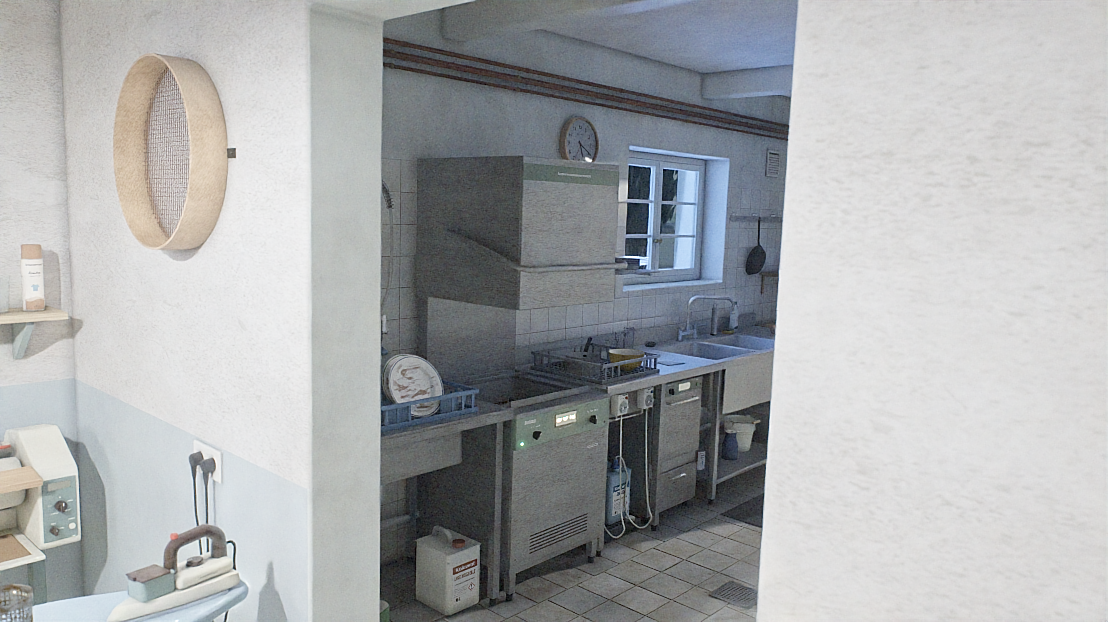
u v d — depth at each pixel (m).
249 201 1.902
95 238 2.603
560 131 4.543
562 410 3.678
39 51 2.656
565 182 3.525
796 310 0.993
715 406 4.816
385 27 3.624
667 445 4.562
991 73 0.831
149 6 2.203
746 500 4.990
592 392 3.932
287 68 1.748
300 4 1.696
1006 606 0.856
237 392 2.010
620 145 4.952
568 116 4.578
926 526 0.906
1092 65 0.772
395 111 3.712
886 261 0.916
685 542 4.318
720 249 6.010
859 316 0.941
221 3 1.927
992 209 0.839
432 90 3.854
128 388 2.500
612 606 3.593
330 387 1.826
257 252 1.893
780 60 4.976
